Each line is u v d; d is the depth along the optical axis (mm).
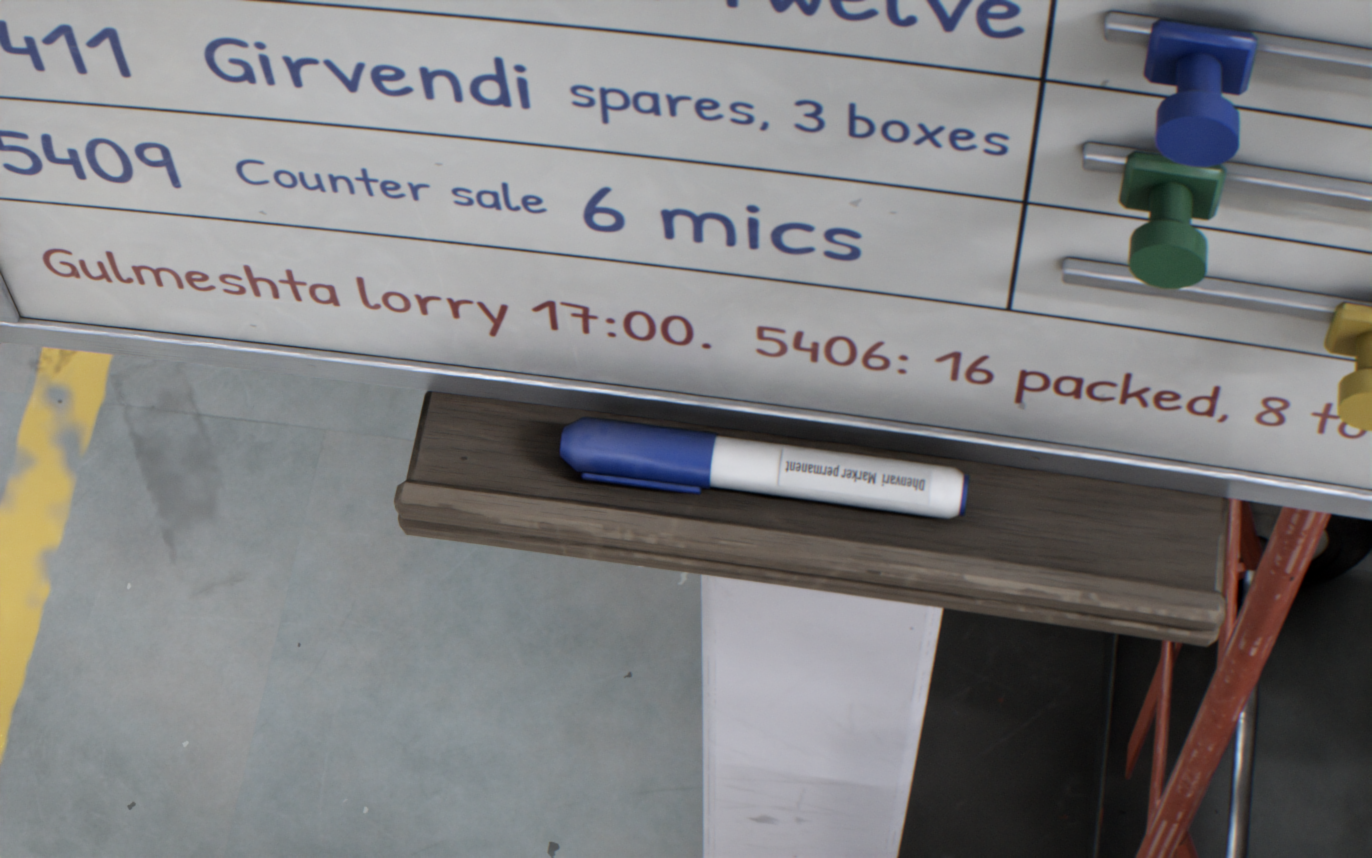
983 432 856
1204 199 686
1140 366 792
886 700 1126
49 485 2381
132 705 2280
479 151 784
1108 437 836
